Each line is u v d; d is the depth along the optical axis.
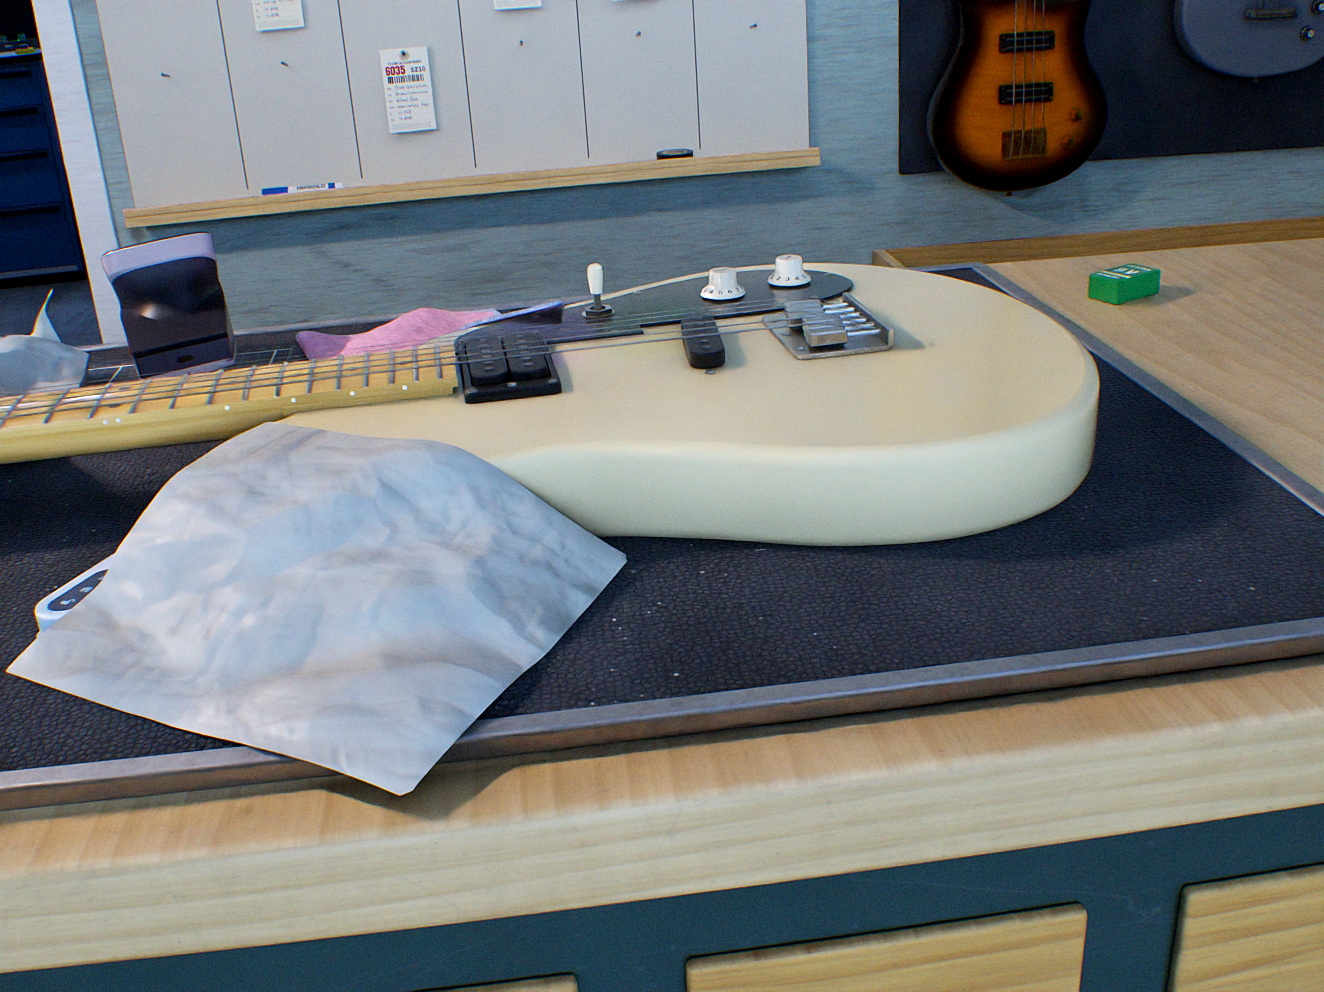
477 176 2.310
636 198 2.457
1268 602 0.496
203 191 2.340
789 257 0.773
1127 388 0.718
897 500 0.547
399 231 2.428
